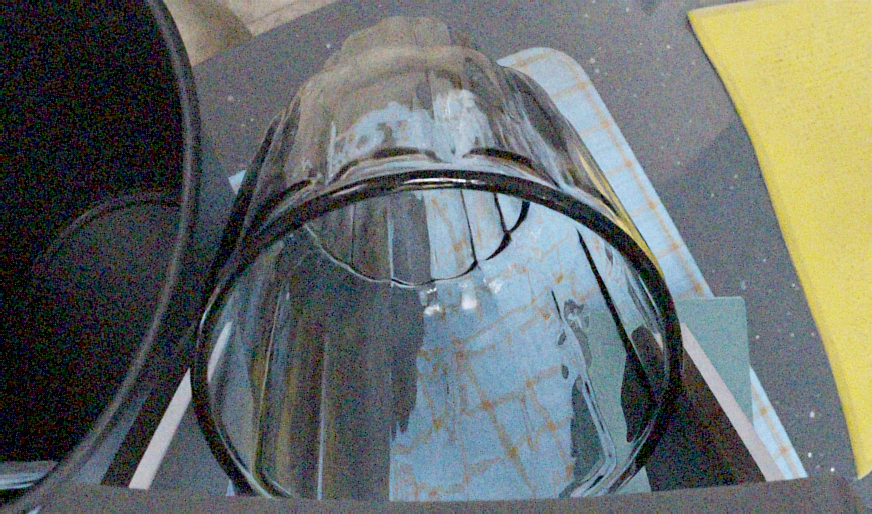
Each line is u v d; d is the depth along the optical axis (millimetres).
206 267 170
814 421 414
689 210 427
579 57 435
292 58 395
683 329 141
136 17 173
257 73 388
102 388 323
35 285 328
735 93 451
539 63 424
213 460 117
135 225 346
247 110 382
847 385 422
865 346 431
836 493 80
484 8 429
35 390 316
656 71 445
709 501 78
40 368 316
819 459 409
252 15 1230
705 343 360
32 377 317
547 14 437
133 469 89
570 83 425
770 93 458
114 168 318
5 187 268
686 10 462
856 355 428
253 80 387
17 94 227
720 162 440
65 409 315
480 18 427
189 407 106
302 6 1256
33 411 308
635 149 428
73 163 296
